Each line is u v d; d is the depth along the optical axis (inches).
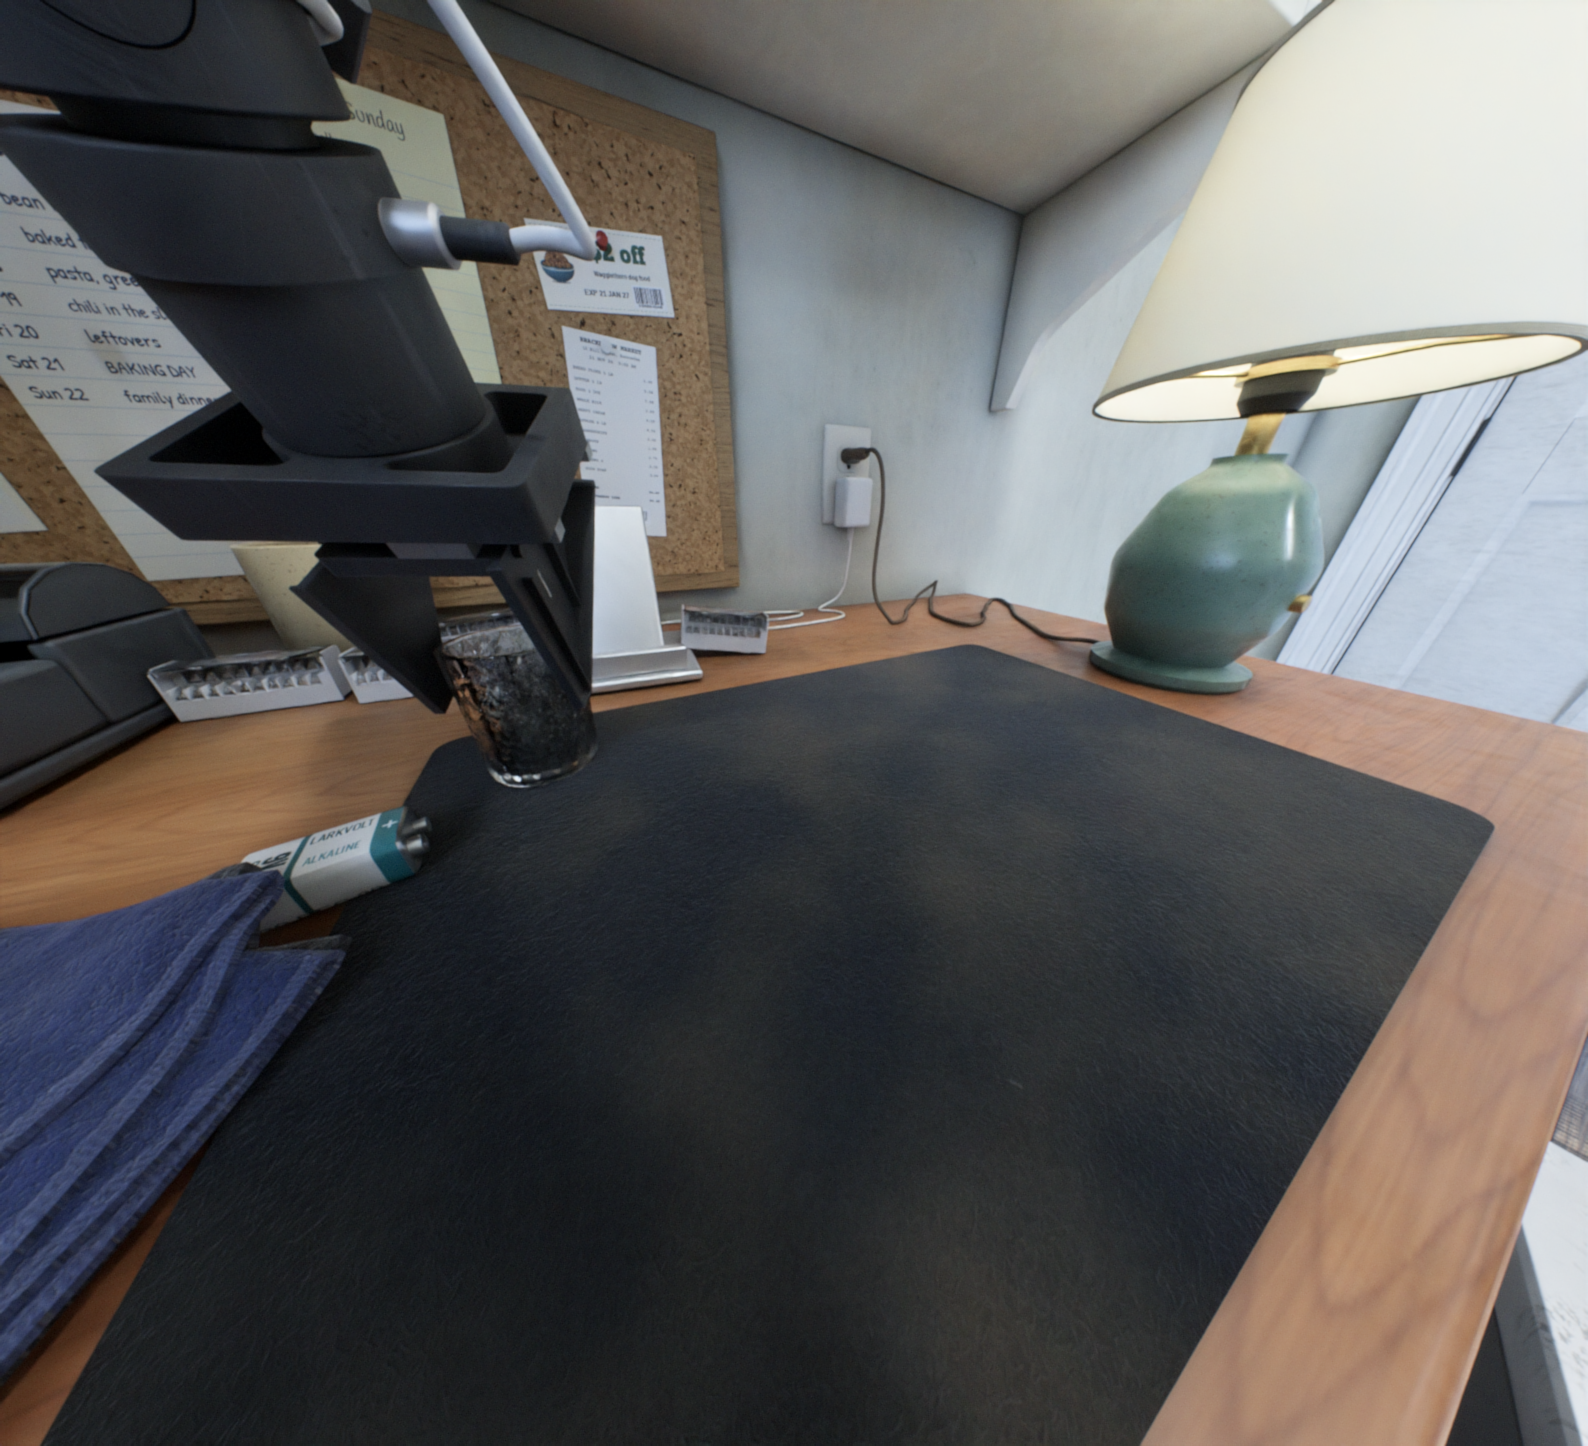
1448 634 33.58
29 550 11.52
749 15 11.75
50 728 8.16
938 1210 3.18
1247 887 5.92
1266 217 8.38
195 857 6.56
